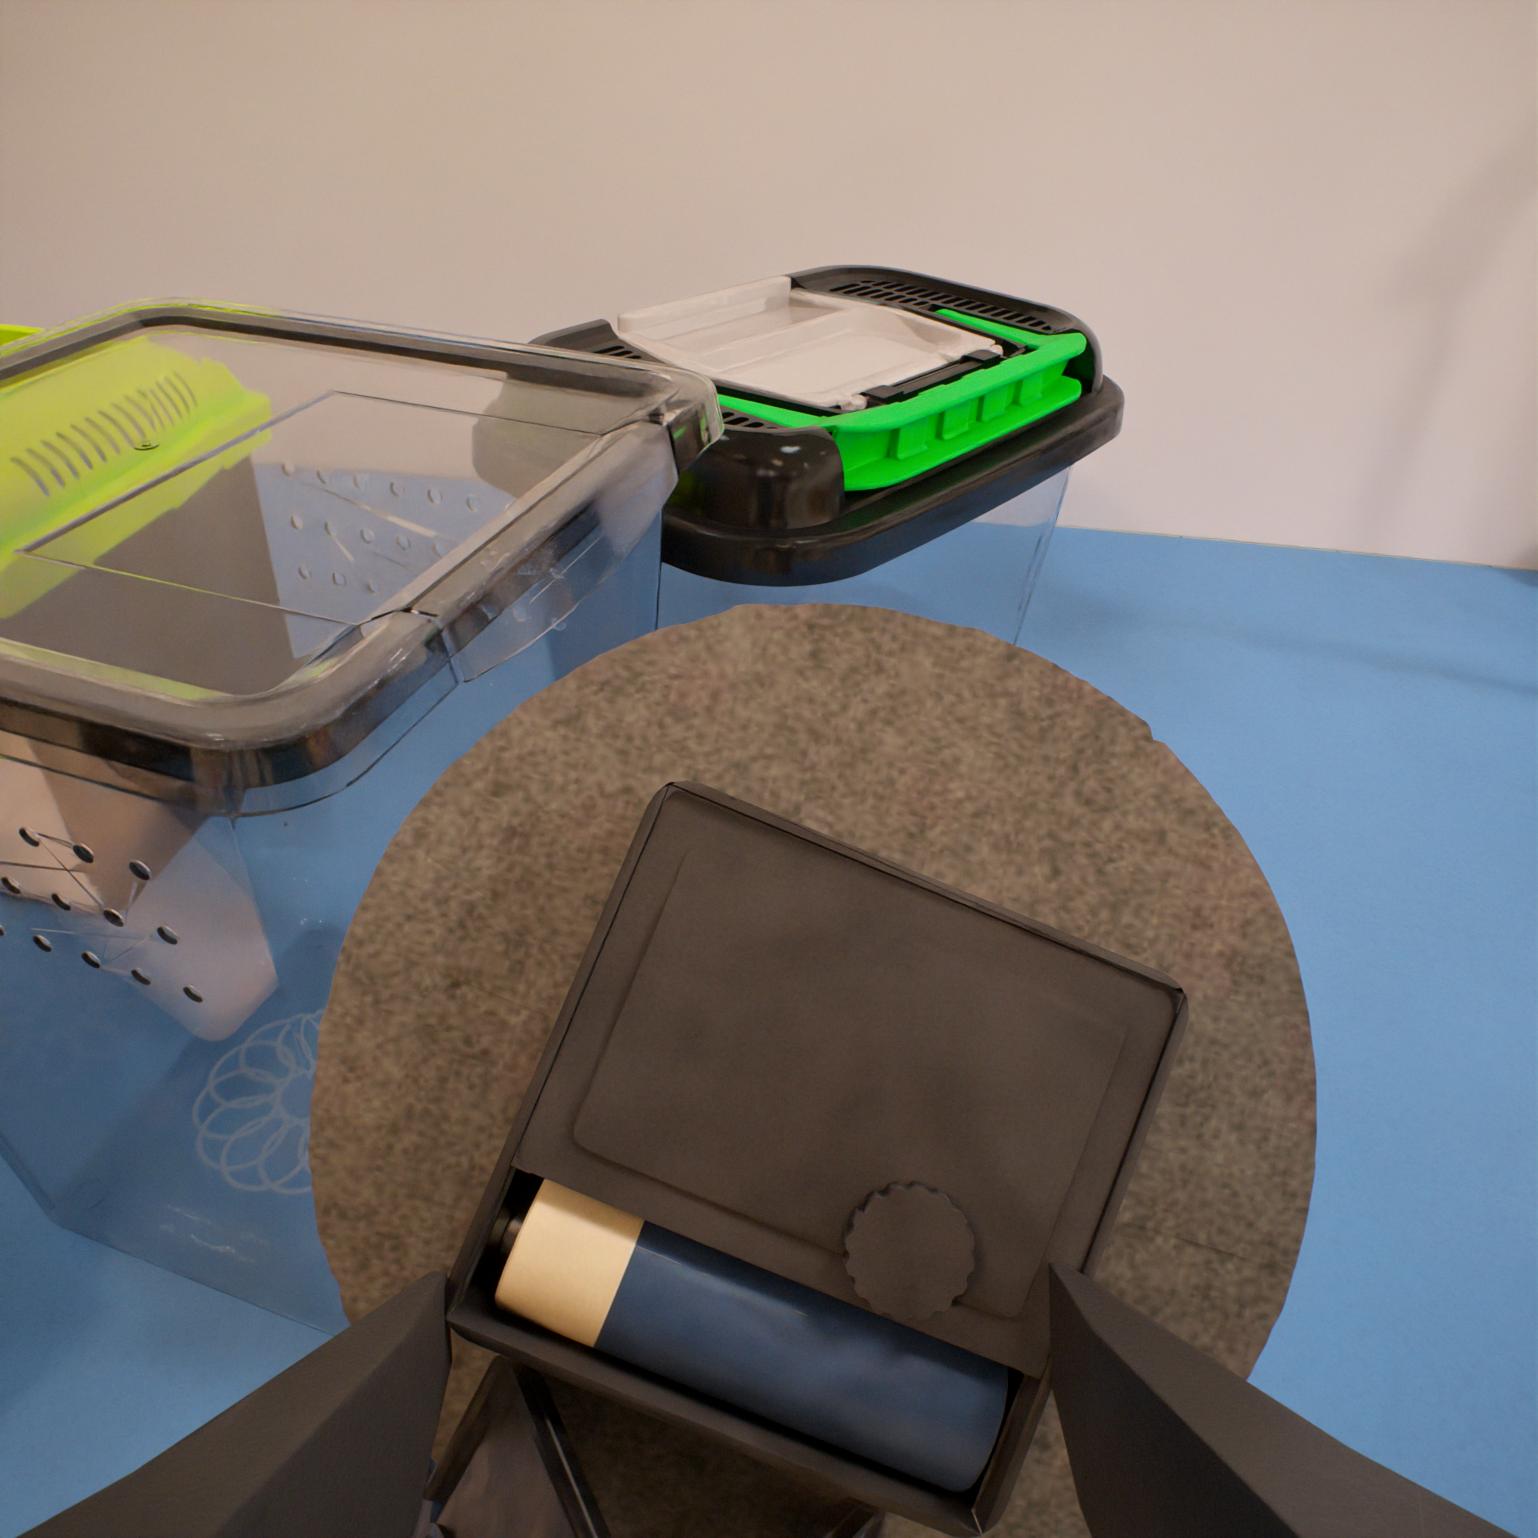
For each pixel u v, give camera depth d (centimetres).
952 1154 11.6
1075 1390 10.6
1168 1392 8.9
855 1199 11.5
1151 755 14.0
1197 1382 9.1
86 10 67.9
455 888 13.5
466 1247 11.3
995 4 65.4
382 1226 13.0
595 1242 11.5
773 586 41.1
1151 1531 9.0
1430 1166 41.3
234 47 68.8
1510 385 76.0
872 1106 11.6
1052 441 50.1
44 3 67.7
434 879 13.5
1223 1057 13.6
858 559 41.9
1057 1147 11.6
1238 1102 13.5
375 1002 13.3
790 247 74.1
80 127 71.9
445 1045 13.3
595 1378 11.3
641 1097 11.5
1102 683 66.9
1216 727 63.9
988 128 69.3
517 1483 11.2
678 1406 11.4
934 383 47.9
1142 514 83.4
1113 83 67.3
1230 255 72.6
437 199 73.6
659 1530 12.8
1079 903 13.7
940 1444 11.3
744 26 66.8
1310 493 81.6
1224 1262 13.3
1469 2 63.4
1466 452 79.0
